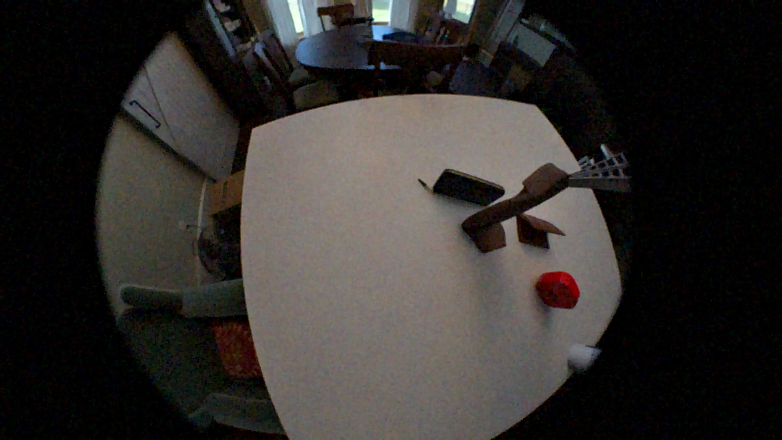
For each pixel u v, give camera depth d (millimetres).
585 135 1038
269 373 271
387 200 404
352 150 456
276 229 386
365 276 349
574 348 217
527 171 435
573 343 232
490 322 300
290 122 510
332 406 247
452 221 384
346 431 220
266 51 781
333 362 287
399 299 331
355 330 312
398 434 213
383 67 796
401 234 377
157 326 353
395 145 460
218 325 572
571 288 209
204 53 782
